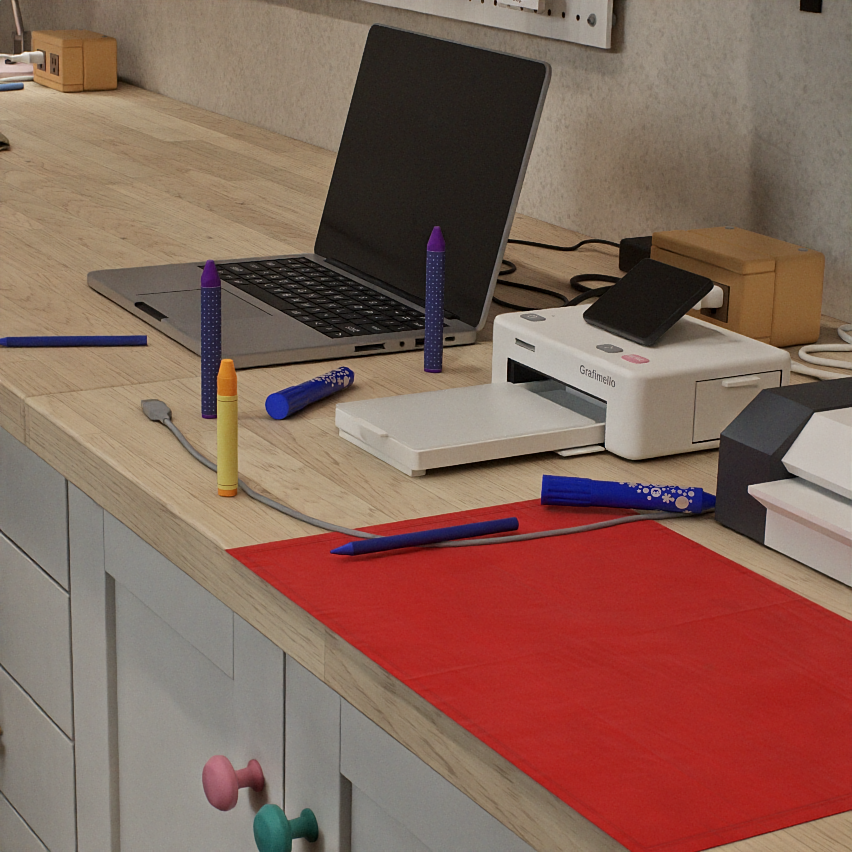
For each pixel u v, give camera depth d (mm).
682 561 1207
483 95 1717
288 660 1231
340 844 1203
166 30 2971
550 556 1209
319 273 1854
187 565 1270
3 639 1716
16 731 1716
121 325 1708
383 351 1637
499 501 1304
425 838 1107
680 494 1273
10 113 2801
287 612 1152
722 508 1266
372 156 1864
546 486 1276
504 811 969
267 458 1377
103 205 2197
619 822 896
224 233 2072
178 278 1821
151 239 2037
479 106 1720
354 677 1089
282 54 2660
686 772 944
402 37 1848
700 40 1914
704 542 1241
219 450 1293
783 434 1226
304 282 1818
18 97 2947
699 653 1077
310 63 2596
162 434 1422
